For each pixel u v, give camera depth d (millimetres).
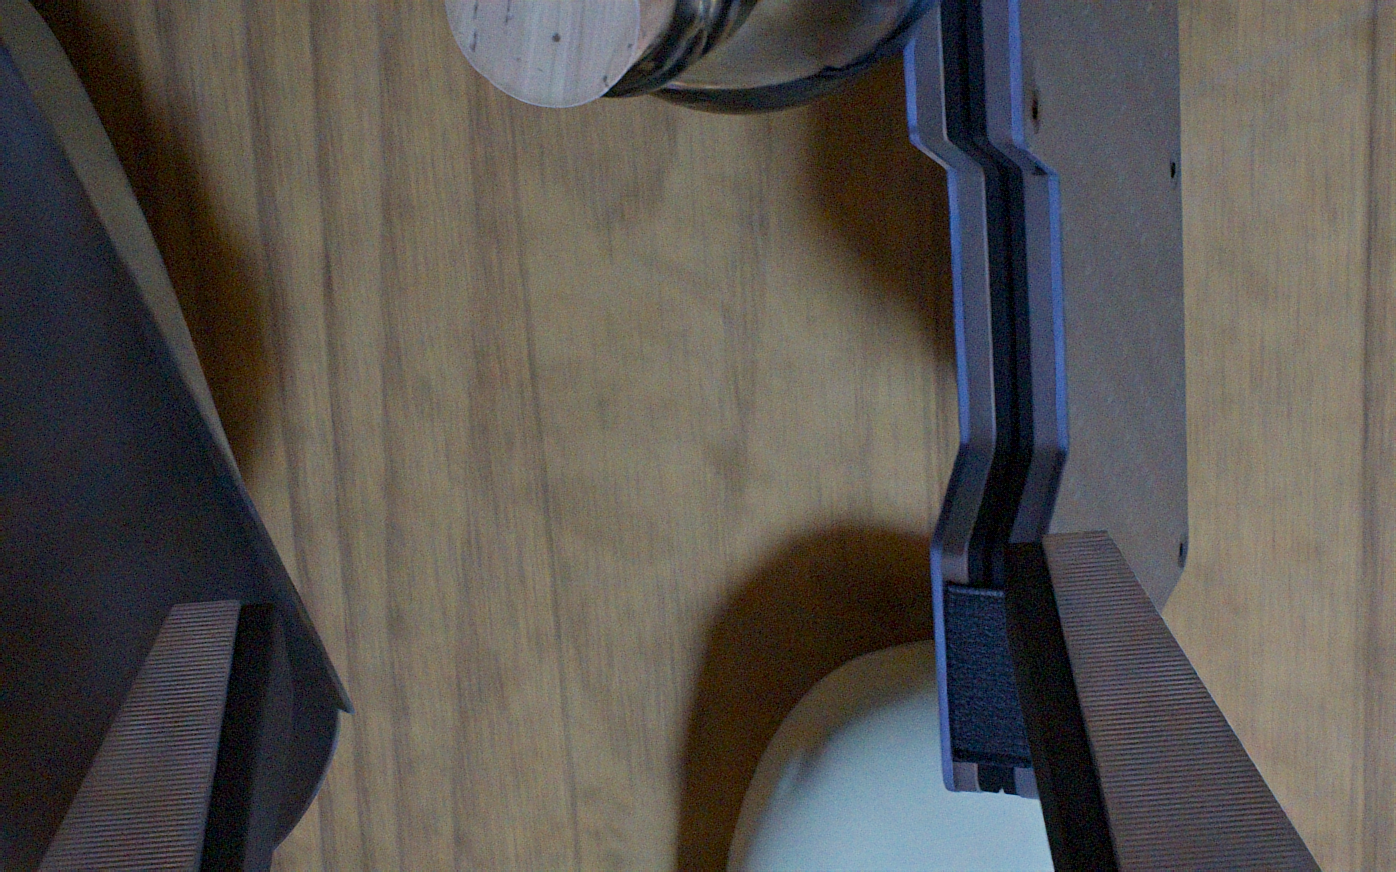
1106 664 148
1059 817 140
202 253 365
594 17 219
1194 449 328
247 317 367
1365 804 337
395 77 346
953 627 272
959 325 273
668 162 338
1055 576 155
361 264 358
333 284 360
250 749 148
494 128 344
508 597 369
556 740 375
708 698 364
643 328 347
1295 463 324
